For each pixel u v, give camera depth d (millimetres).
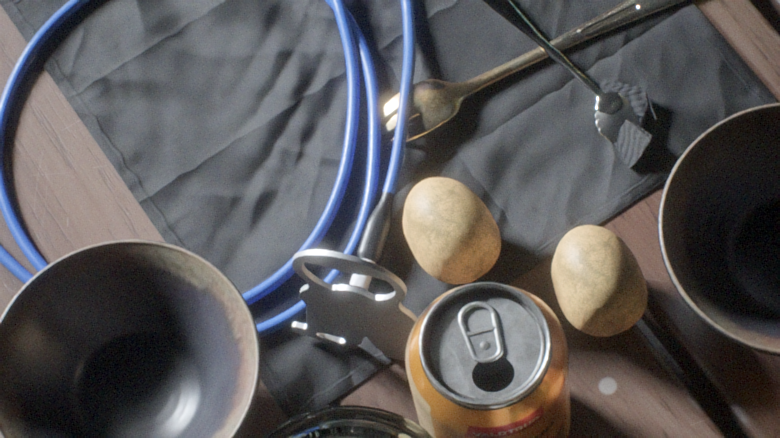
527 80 1032
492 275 993
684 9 1039
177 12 1064
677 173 949
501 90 1031
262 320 995
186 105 1044
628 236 996
